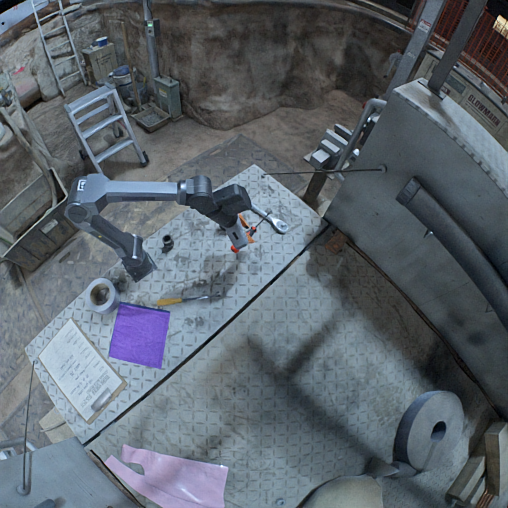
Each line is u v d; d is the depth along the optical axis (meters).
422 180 0.552
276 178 2.152
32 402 1.218
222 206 0.575
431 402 0.631
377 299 0.859
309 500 0.518
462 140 0.396
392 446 0.633
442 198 0.531
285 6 1.734
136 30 1.994
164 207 1.946
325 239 0.945
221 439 0.640
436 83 0.483
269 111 2.565
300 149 2.354
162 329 0.763
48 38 1.856
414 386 0.728
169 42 1.844
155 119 2.369
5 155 1.196
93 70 2.360
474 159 0.387
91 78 2.682
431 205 0.515
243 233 0.663
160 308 0.792
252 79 2.267
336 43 2.603
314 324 0.809
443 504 0.473
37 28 2.280
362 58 2.871
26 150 1.277
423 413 0.615
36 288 1.576
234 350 0.759
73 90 2.812
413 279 0.798
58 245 1.712
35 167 1.549
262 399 0.701
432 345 0.795
